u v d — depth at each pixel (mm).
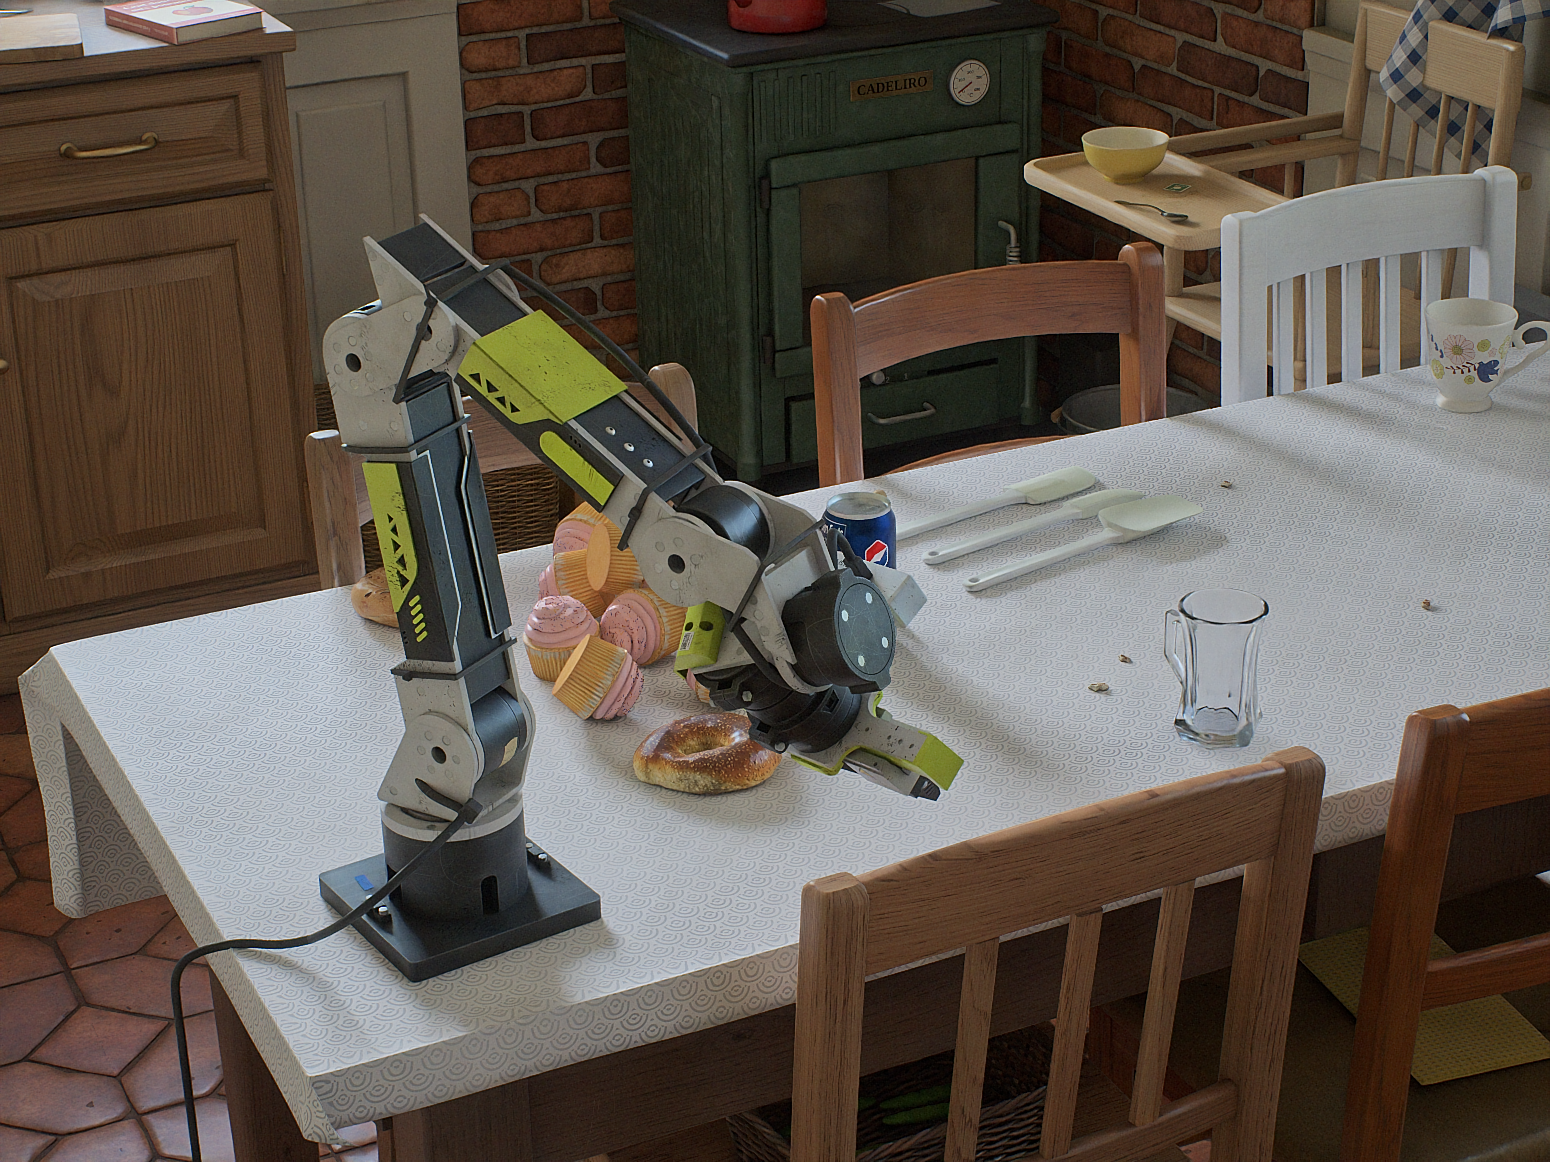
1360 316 2863
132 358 3859
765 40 4101
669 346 4493
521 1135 1832
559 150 4546
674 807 1993
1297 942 1914
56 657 2248
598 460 1626
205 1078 3067
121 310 3828
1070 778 2019
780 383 4284
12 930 3373
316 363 4501
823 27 4172
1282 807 1845
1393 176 3920
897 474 2571
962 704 2134
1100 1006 2378
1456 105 3595
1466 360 2656
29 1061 3112
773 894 1877
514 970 1796
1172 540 2419
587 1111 1864
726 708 1646
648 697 2158
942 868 1711
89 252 3777
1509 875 2151
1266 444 2625
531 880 1871
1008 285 2658
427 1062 1718
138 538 3961
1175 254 3655
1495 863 2140
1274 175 4157
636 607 2188
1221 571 2355
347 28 4318
